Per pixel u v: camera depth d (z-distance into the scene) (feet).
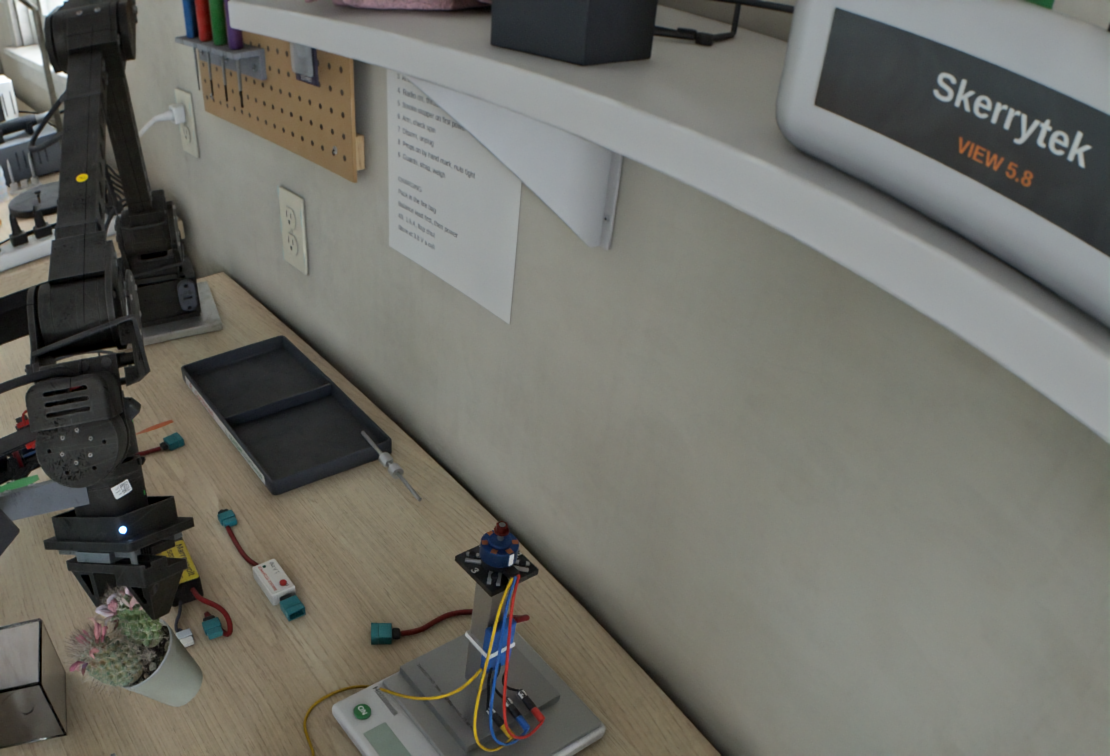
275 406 3.356
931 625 1.514
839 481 1.599
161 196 3.339
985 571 1.341
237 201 3.815
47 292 1.783
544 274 2.171
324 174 2.964
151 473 3.197
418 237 2.628
